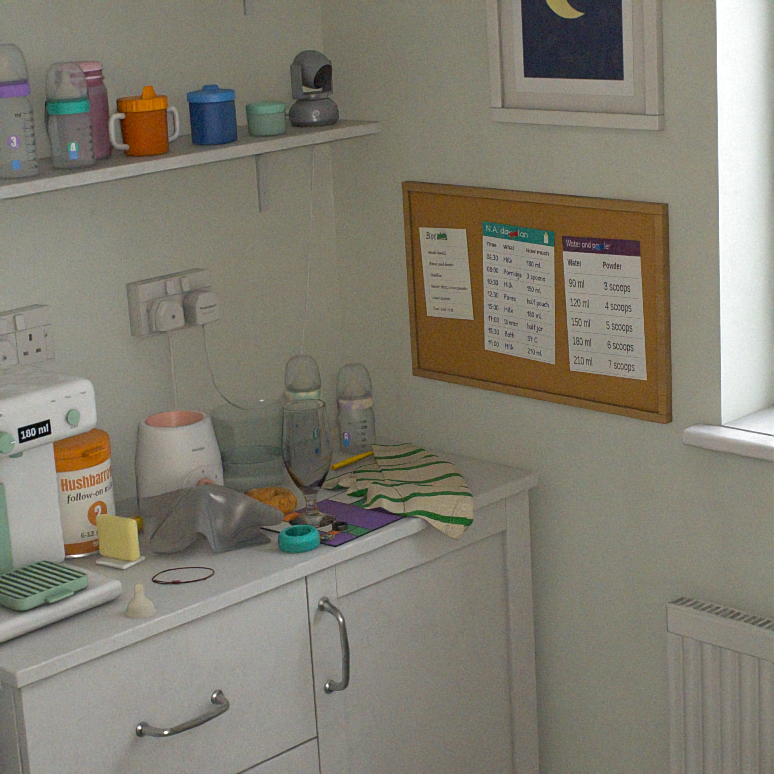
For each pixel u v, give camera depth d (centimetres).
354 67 302.7
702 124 255.5
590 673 294.7
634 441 277.2
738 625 261.3
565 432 286.9
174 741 244.6
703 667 267.5
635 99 261.7
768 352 270.7
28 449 232.5
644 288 267.6
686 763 274.0
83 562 260.6
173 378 287.6
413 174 298.4
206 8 288.5
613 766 295.6
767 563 264.3
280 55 300.6
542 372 285.8
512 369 290.3
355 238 311.8
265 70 298.8
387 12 294.5
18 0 264.2
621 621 287.3
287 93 302.9
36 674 225.5
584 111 268.6
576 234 274.6
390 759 276.9
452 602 281.8
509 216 283.5
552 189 277.8
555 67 270.8
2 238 268.0
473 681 288.1
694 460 269.7
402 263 304.9
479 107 284.8
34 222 271.5
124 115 263.8
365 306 313.8
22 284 271.6
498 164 284.6
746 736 264.5
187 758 246.7
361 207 309.0
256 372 306.7
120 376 286.8
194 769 247.9
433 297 299.3
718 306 260.4
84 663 232.1
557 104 272.2
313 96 289.3
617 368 274.6
